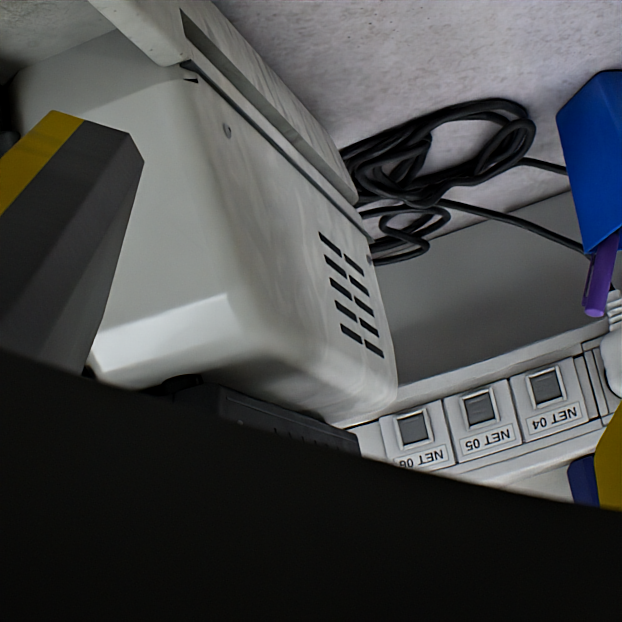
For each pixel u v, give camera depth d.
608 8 0.521
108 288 0.095
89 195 0.075
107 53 0.382
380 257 0.781
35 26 0.374
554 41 0.542
